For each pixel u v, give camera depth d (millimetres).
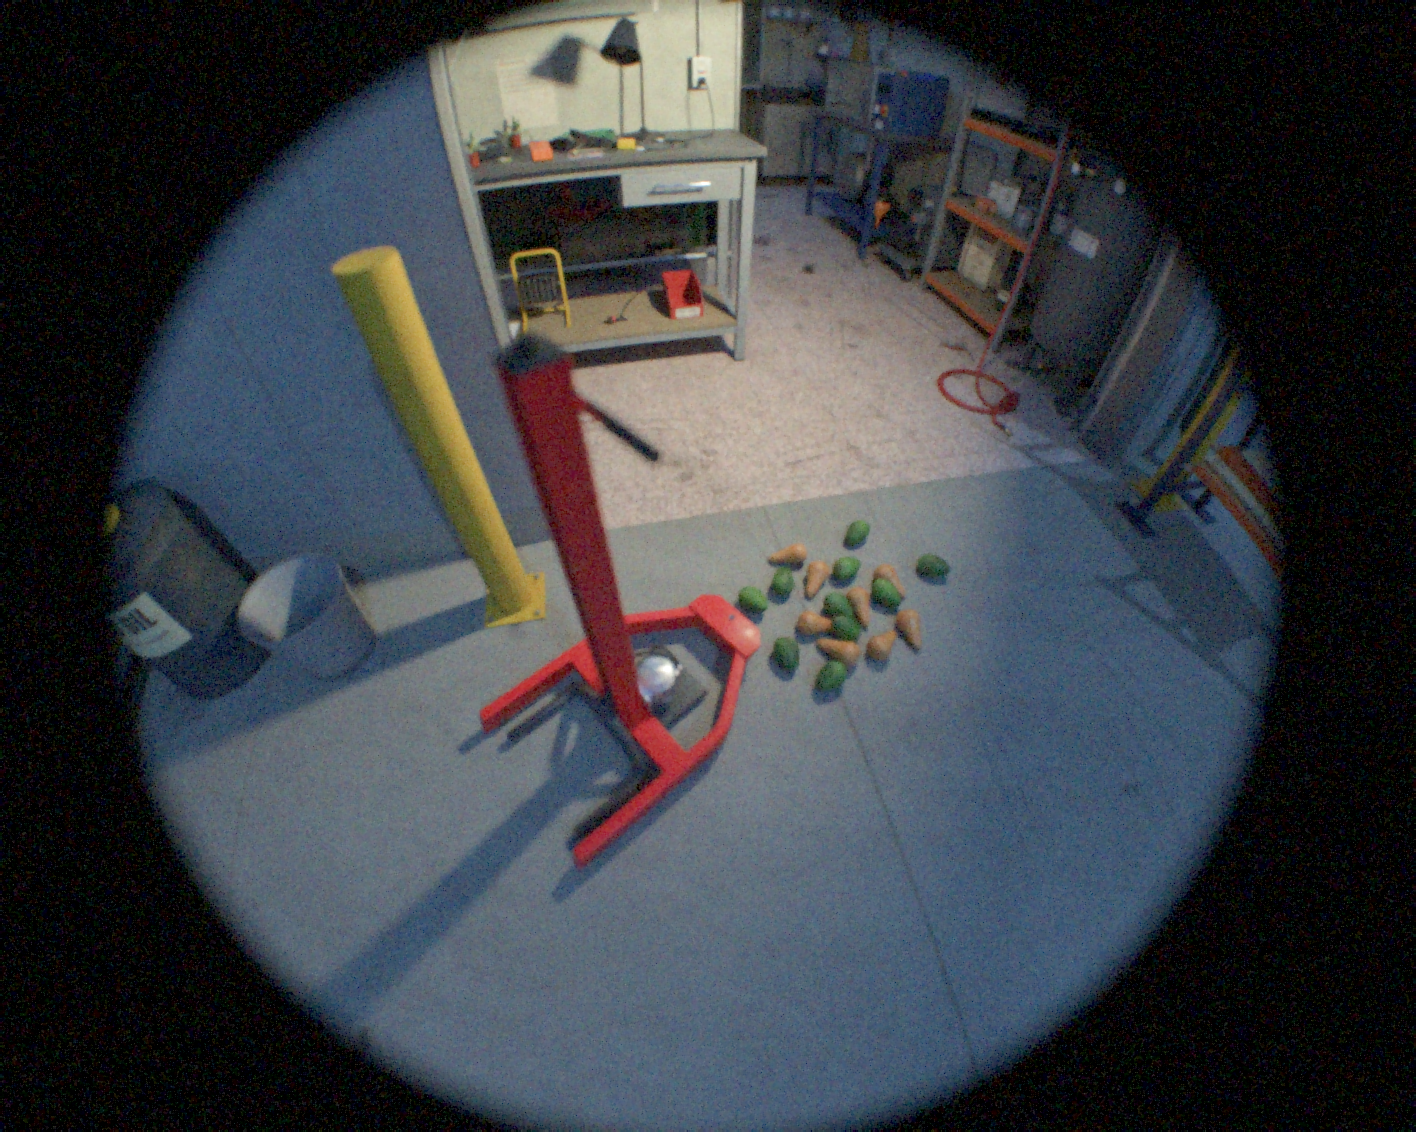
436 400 983
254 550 1491
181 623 1154
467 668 1423
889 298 2914
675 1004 939
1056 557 1654
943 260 2992
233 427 1174
